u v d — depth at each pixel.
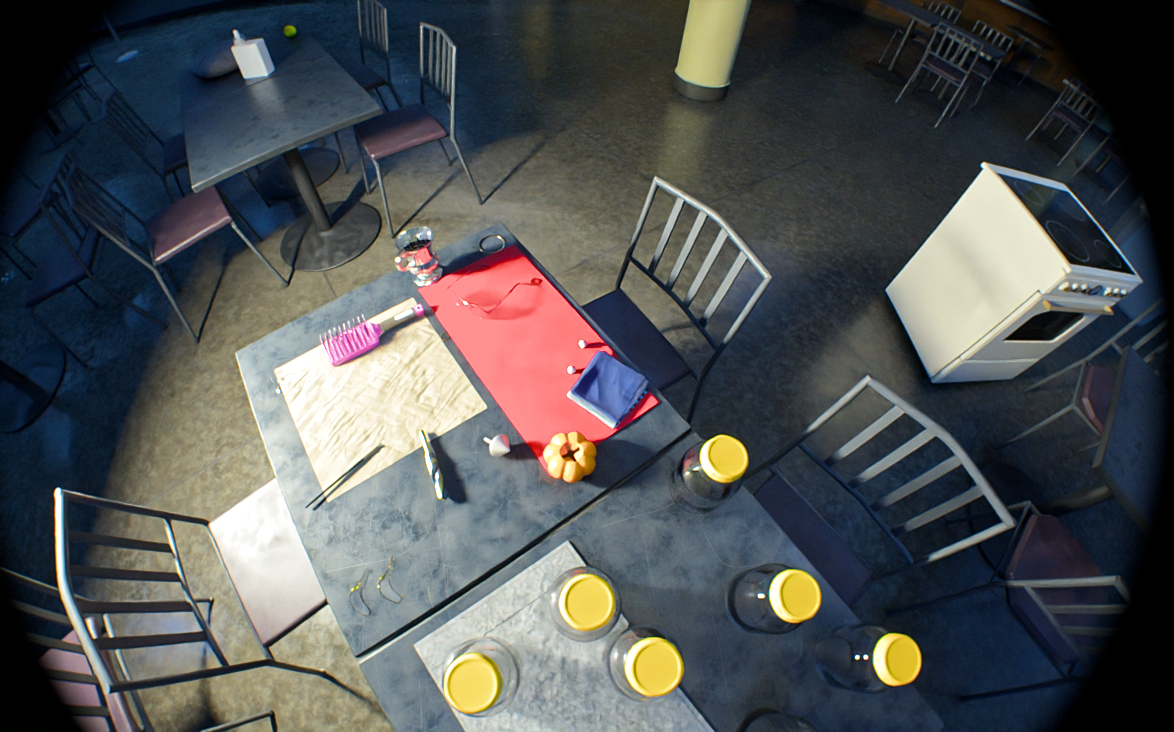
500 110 2.865
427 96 2.971
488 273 1.078
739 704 0.639
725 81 2.988
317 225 2.089
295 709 1.147
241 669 0.782
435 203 2.322
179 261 2.084
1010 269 1.358
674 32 3.876
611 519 0.794
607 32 3.764
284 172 2.406
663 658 0.519
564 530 0.781
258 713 1.125
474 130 2.719
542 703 0.634
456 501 0.799
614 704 0.636
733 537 0.783
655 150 2.666
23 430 1.525
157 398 1.662
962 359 1.630
